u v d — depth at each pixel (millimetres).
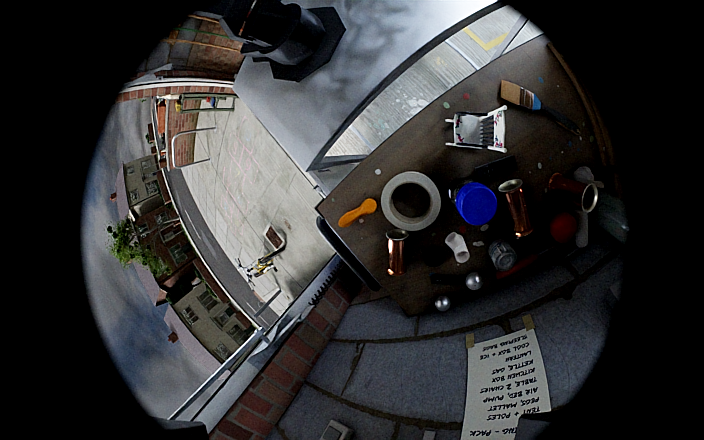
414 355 316
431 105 192
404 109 842
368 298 737
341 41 160
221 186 2231
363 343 480
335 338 607
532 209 183
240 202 2134
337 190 344
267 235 2172
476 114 133
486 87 132
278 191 1659
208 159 2006
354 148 1120
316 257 1913
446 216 274
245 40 94
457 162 221
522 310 193
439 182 252
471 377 172
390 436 146
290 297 2924
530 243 207
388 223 333
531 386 73
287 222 1835
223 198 2376
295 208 1669
